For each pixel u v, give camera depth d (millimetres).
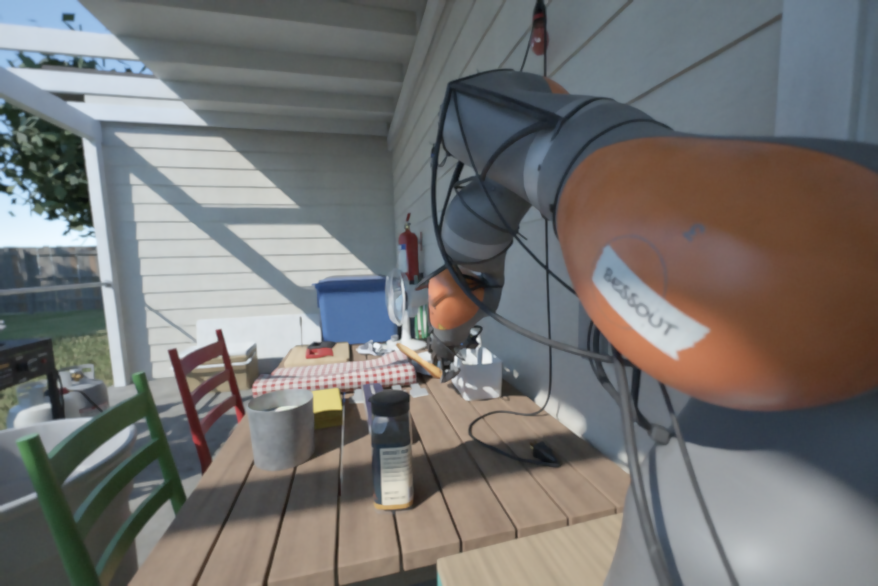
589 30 776
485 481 677
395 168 3918
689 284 179
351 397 1088
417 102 2593
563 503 610
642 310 199
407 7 2219
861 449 220
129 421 848
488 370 1055
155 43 2461
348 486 672
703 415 295
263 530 566
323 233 4045
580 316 835
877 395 213
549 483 665
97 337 6235
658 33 614
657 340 197
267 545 536
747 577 214
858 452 220
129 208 3597
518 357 1206
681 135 242
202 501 640
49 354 2061
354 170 4055
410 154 2947
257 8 2058
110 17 2237
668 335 191
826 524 211
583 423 870
